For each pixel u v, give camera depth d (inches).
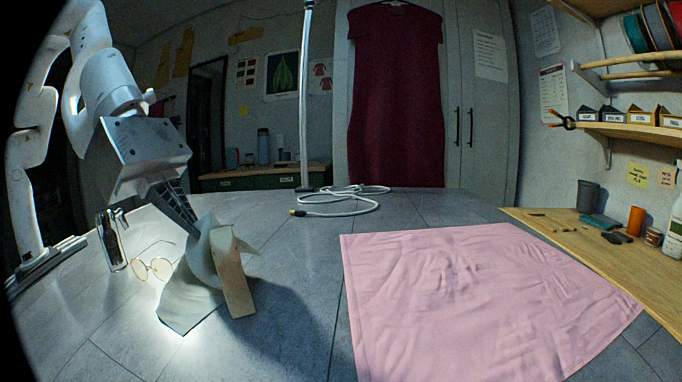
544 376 4.89
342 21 36.24
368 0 35.06
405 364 6.26
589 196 24.72
